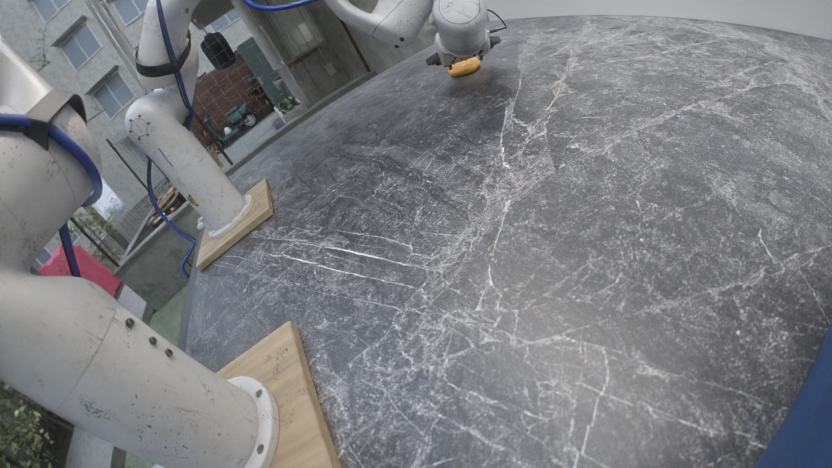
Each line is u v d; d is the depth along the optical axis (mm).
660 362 163
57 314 116
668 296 190
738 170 220
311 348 307
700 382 140
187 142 519
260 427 226
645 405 151
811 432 54
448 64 597
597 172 310
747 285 159
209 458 180
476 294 273
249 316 390
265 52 3949
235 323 393
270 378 276
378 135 640
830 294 113
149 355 168
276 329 349
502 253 293
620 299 209
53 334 111
